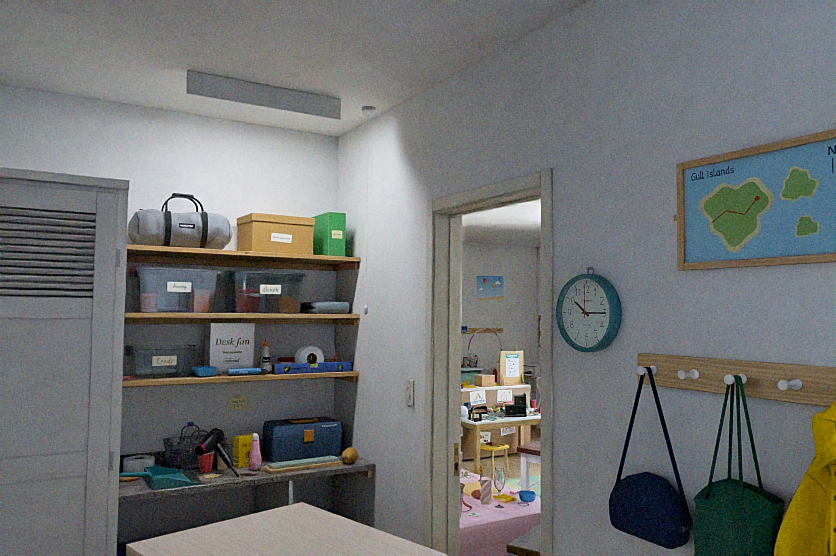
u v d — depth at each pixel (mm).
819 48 1526
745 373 1635
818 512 1410
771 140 1617
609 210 2061
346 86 3020
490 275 9879
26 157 3073
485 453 7376
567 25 2254
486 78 2647
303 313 3622
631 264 1978
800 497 1419
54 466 2457
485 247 9851
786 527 1430
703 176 1770
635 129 1983
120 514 3219
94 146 3224
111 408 2584
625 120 2018
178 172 3424
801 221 1541
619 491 1870
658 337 1885
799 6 1570
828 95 1505
